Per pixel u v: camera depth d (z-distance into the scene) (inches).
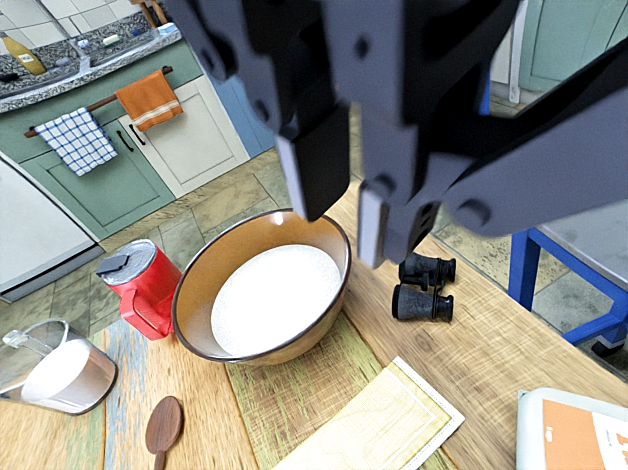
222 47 3.40
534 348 16.60
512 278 27.62
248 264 22.54
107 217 87.52
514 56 76.66
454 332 18.25
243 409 18.89
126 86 72.84
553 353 16.22
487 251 57.91
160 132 82.63
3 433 22.88
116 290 20.88
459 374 16.82
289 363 19.87
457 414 15.44
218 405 19.51
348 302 21.43
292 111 3.46
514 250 25.53
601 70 2.13
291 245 22.60
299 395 18.46
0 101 69.43
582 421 12.04
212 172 92.48
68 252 87.54
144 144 81.50
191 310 19.68
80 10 83.79
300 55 3.48
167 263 22.22
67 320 78.88
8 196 76.79
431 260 19.97
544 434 12.05
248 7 2.41
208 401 19.85
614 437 11.68
